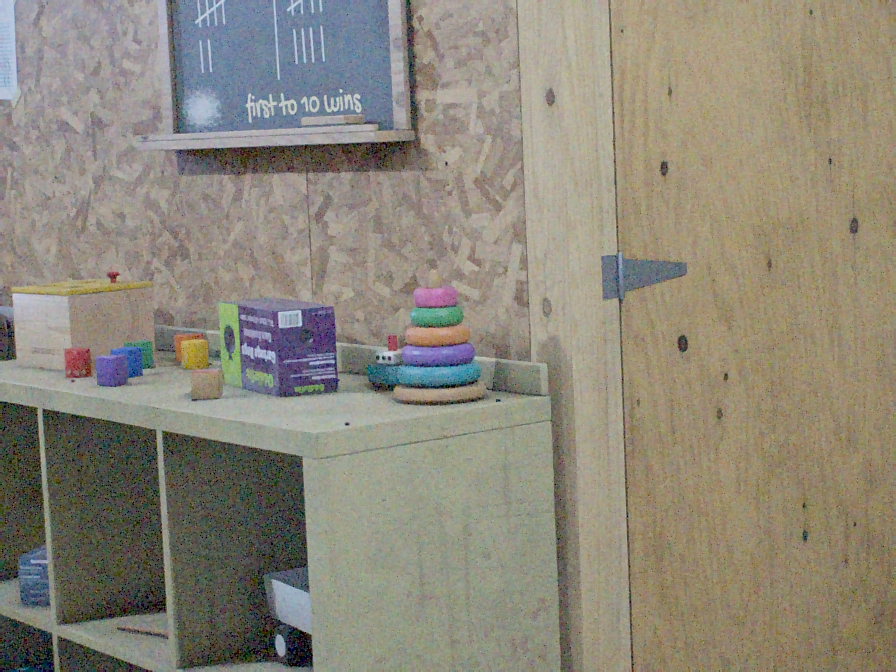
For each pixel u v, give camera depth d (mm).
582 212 2667
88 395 2903
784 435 2957
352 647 2490
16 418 3402
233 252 3326
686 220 2803
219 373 2801
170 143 3308
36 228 3894
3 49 3928
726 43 2834
